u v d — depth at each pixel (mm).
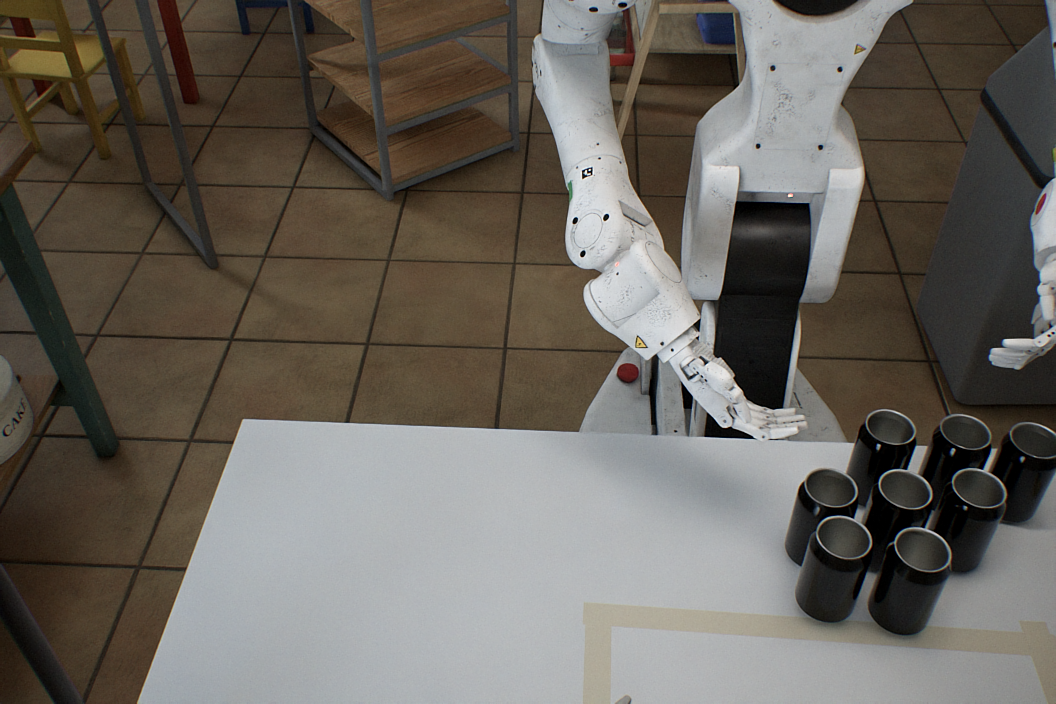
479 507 1262
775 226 1340
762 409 1189
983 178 2214
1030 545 1212
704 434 1515
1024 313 2171
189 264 2803
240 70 3638
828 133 1209
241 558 1209
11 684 1874
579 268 2774
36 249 1930
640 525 1239
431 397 2414
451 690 1081
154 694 1081
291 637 1130
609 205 1187
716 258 1338
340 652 1115
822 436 1794
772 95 1173
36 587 2030
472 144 3127
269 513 1258
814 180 1263
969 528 1124
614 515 1251
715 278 1362
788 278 1355
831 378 2449
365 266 2789
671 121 3347
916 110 3386
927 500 1147
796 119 1196
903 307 2641
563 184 3079
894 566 1067
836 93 1167
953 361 2379
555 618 1144
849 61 1134
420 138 3155
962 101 3427
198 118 3390
